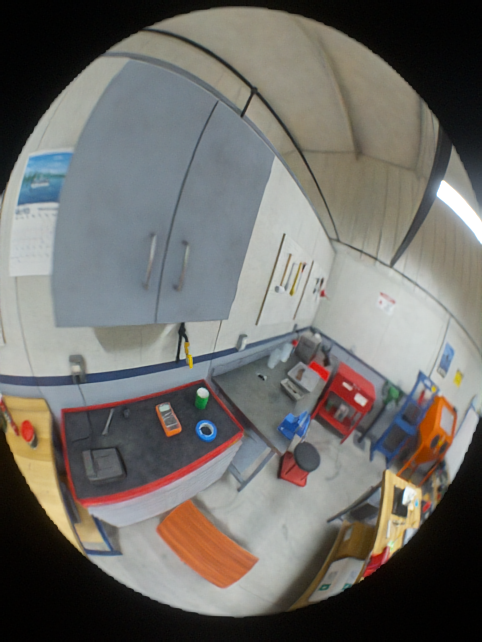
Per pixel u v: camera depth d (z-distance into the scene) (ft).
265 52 1.914
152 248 1.040
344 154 7.111
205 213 1.355
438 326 3.811
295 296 5.935
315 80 2.782
